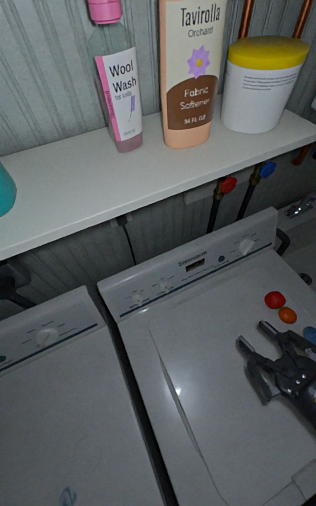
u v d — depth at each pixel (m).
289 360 0.384
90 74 0.370
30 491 0.527
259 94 0.337
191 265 0.735
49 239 0.295
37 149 0.406
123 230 0.701
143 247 0.822
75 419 0.602
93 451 0.562
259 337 0.689
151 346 0.698
